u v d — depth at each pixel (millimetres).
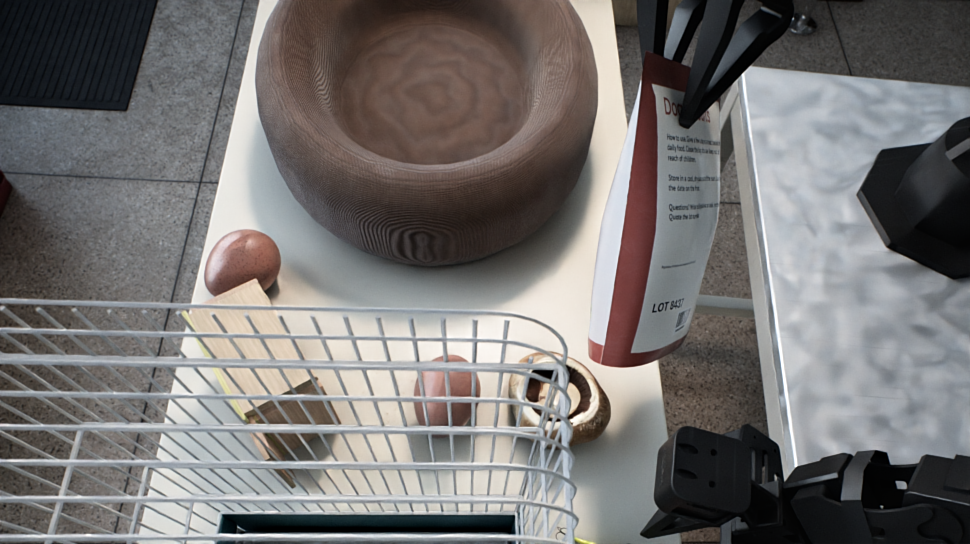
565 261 619
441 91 634
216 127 1633
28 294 1389
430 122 616
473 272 605
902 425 604
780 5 324
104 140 1585
